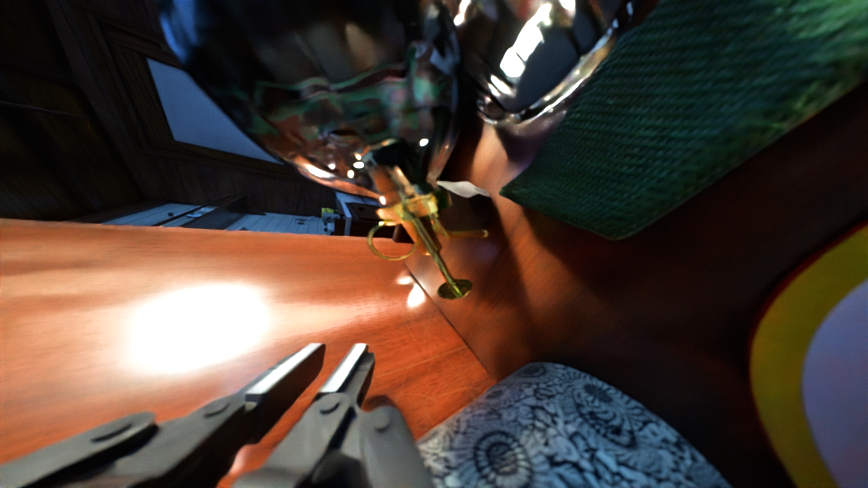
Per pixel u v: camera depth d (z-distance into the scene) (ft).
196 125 3.983
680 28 0.180
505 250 0.390
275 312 0.436
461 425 0.199
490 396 0.246
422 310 0.576
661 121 0.189
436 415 0.320
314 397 0.301
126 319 0.341
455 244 0.535
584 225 0.237
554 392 0.229
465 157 0.510
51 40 2.833
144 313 0.359
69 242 0.481
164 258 0.511
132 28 3.043
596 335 0.259
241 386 0.291
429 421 0.309
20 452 0.194
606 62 0.236
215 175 4.563
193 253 0.561
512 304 0.372
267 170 4.953
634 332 0.228
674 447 0.181
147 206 3.935
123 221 3.314
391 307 0.554
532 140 0.348
